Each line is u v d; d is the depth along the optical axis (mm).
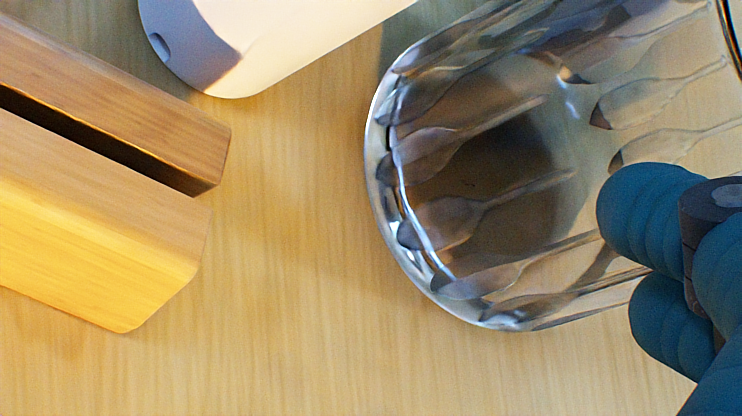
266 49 431
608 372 522
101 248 397
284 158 472
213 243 451
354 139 488
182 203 407
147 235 400
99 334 425
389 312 479
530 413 500
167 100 413
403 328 481
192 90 459
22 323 413
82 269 403
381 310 478
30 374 411
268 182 466
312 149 478
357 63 496
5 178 382
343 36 425
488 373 495
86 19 446
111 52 448
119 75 407
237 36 430
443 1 522
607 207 196
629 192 194
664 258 190
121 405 423
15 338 411
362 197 484
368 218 483
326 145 481
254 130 468
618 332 529
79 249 398
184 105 416
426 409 478
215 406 439
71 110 396
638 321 207
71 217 391
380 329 476
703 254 179
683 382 540
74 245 396
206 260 448
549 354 510
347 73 492
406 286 485
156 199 403
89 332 423
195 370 438
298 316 461
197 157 413
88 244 396
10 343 410
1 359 408
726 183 188
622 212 194
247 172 463
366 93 495
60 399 414
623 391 524
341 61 492
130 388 426
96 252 398
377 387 470
